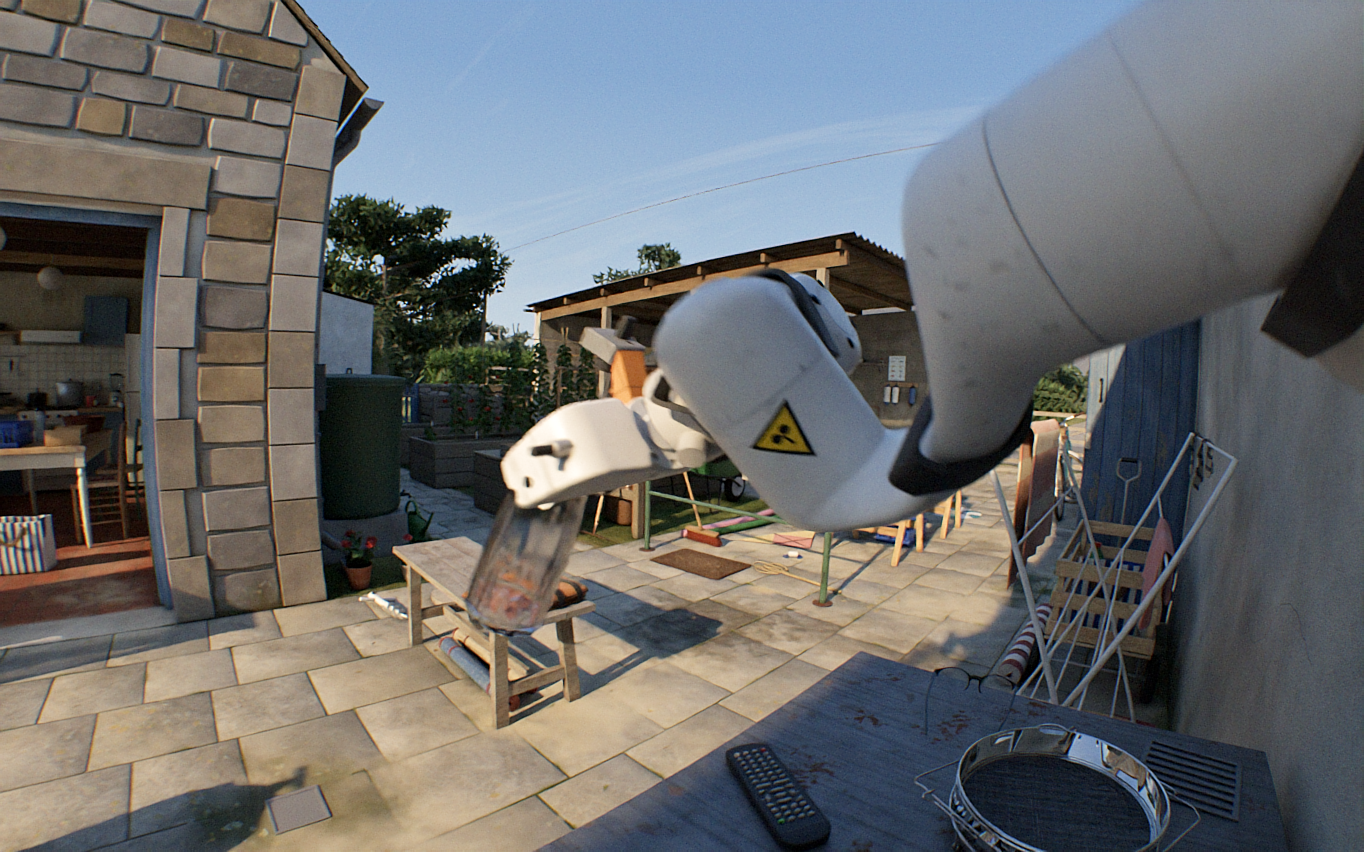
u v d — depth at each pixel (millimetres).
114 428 4289
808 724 758
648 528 4168
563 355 7501
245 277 2281
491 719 1858
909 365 10951
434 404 10880
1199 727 1150
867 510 246
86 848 828
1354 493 506
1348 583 485
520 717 1899
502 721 1812
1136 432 2721
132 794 1047
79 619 1865
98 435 3220
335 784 1349
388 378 3449
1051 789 527
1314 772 444
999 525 5144
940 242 146
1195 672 1423
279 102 2260
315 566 2644
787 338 261
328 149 2488
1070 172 112
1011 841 418
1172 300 115
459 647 2248
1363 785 335
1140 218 104
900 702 812
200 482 2198
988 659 2432
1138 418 2713
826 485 266
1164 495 2643
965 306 148
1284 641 680
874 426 277
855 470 265
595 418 363
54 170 1525
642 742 1820
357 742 1577
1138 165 99
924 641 2671
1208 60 79
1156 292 114
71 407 4127
